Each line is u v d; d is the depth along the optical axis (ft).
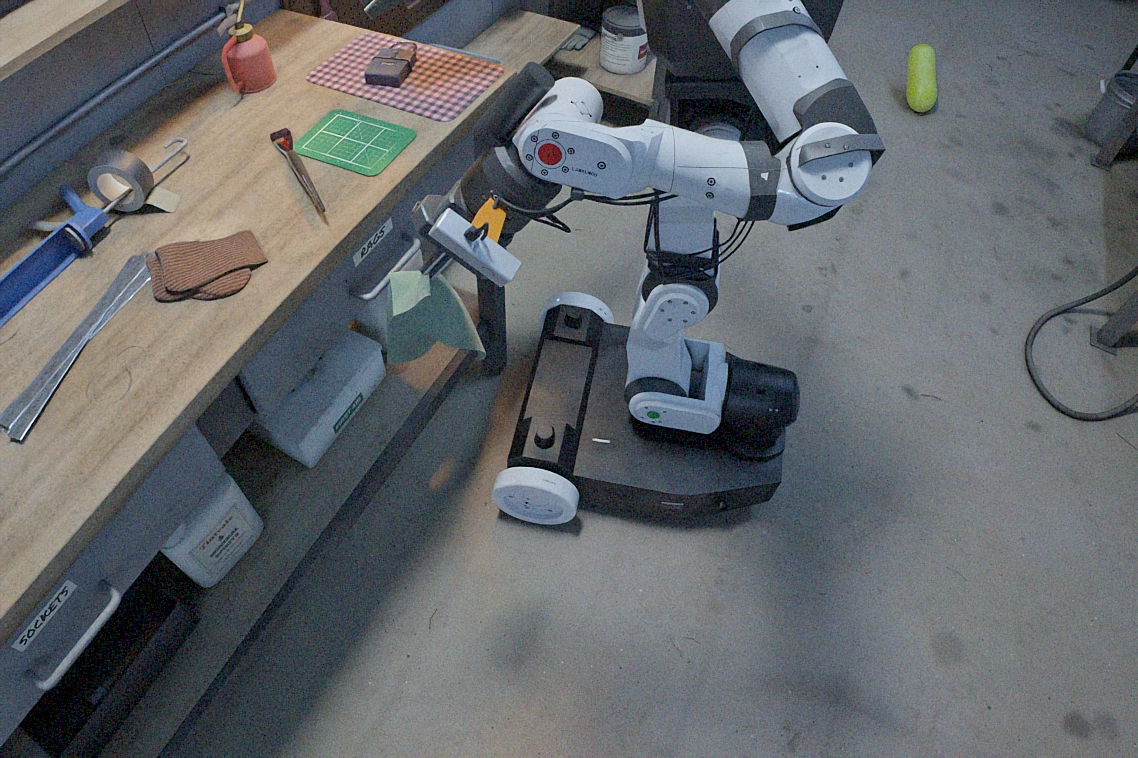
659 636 5.212
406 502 5.880
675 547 5.632
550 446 5.375
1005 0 11.449
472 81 4.163
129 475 2.679
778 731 4.770
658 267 4.325
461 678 5.043
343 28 4.603
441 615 5.325
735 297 7.157
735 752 4.697
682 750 4.719
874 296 7.175
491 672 5.070
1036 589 5.300
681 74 3.170
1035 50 10.404
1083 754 4.540
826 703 4.870
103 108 3.933
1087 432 6.170
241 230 3.441
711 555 5.584
